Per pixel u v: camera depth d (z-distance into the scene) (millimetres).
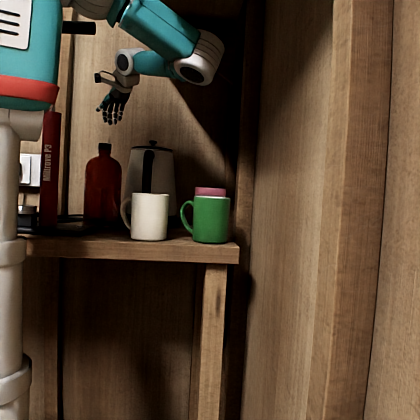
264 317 748
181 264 1260
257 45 914
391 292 307
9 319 541
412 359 271
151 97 1230
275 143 732
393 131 317
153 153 986
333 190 340
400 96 308
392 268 308
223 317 786
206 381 790
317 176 494
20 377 547
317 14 523
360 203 324
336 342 328
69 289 1239
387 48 320
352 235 325
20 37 503
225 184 1215
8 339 540
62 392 1252
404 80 302
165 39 672
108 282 1247
